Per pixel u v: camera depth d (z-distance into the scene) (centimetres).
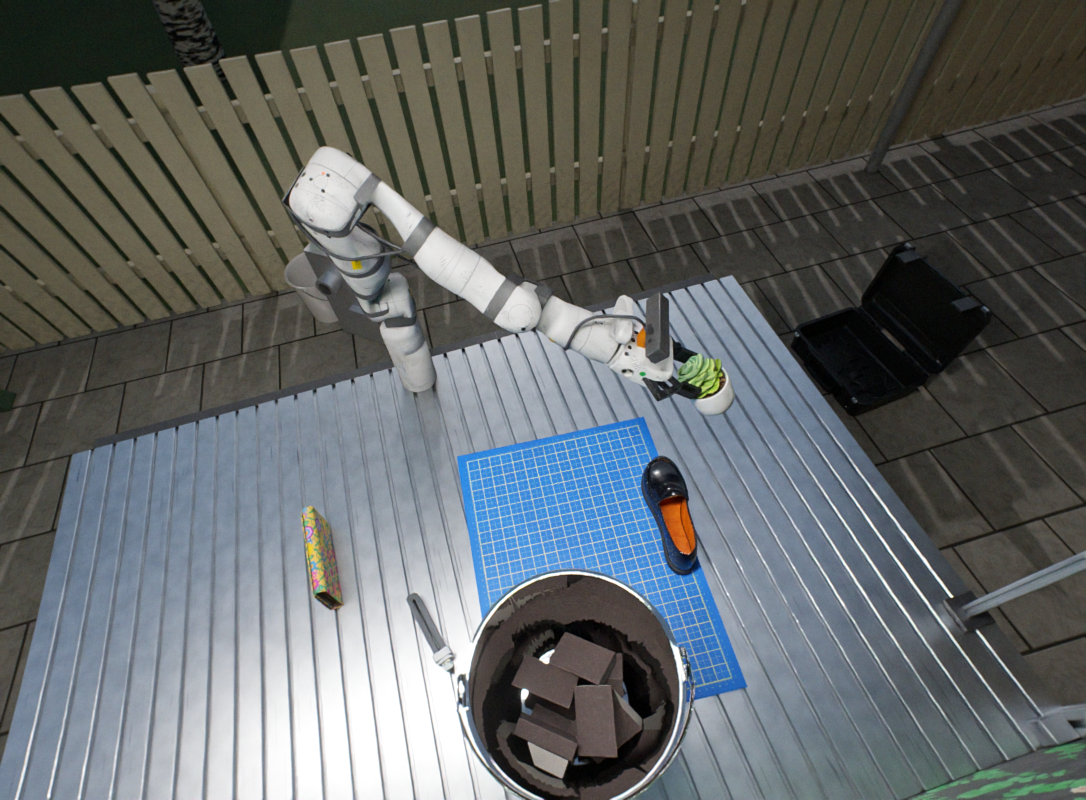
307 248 233.7
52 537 221.0
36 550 218.3
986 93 316.3
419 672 104.9
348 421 138.3
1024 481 210.9
